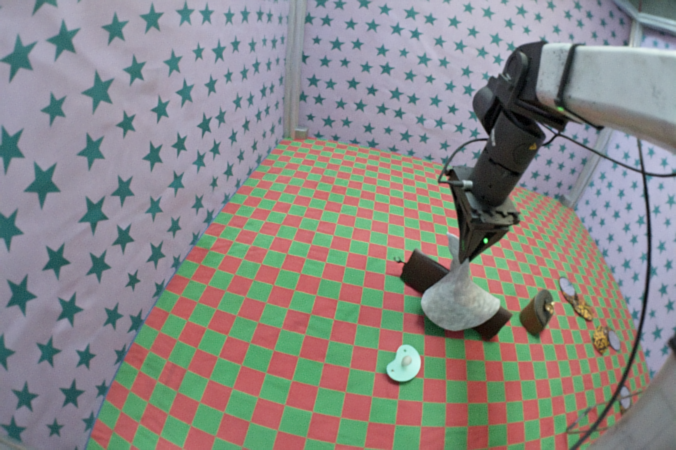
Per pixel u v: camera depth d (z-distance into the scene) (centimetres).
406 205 63.5
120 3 14.3
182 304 36.8
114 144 22.8
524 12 45.1
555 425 24.2
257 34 47.5
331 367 33.2
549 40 47.7
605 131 56.7
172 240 39.4
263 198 59.4
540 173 77.7
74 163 17.5
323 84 75.2
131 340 29.9
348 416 28.1
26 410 7.6
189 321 34.9
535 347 36.1
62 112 13.9
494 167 24.7
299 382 31.0
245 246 47.9
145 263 33.0
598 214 63.7
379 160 80.0
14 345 9.1
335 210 58.9
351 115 80.8
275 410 27.6
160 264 36.8
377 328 38.5
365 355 35.0
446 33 57.3
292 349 34.5
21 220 11.5
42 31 6.9
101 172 21.9
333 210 58.8
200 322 35.2
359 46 65.4
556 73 12.7
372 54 66.4
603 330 36.8
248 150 62.2
